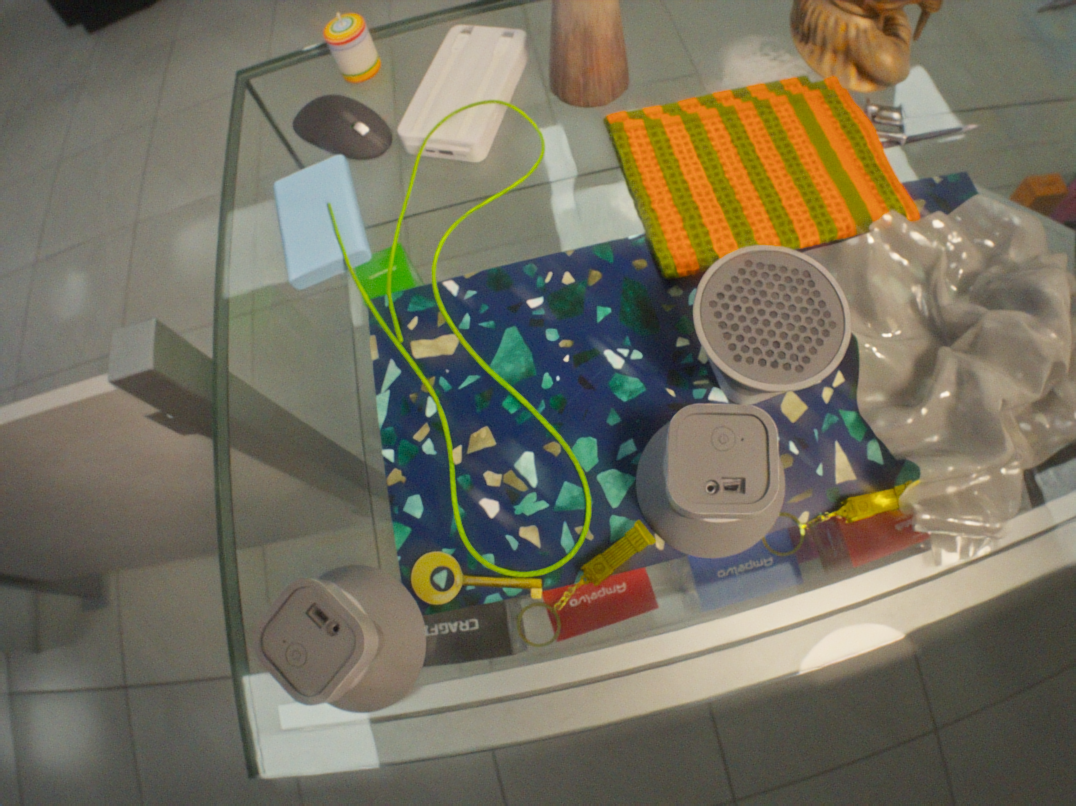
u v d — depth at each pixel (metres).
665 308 0.467
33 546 0.870
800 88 0.537
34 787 1.116
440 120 0.513
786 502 0.412
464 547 0.409
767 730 1.186
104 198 1.791
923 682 1.201
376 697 0.354
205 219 1.722
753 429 0.361
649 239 0.485
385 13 2.019
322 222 0.488
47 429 0.526
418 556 0.408
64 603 1.306
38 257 1.722
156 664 1.255
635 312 0.467
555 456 0.430
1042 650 1.199
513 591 0.398
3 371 1.567
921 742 1.151
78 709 1.204
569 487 0.422
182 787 1.145
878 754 1.150
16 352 1.590
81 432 0.552
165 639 1.278
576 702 0.380
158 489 0.753
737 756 1.169
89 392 0.496
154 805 1.124
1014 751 1.121
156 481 0.725
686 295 0.471
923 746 1.147
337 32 0.523
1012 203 0.826
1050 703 1.152
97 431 0.560
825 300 0.389
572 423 0.438
